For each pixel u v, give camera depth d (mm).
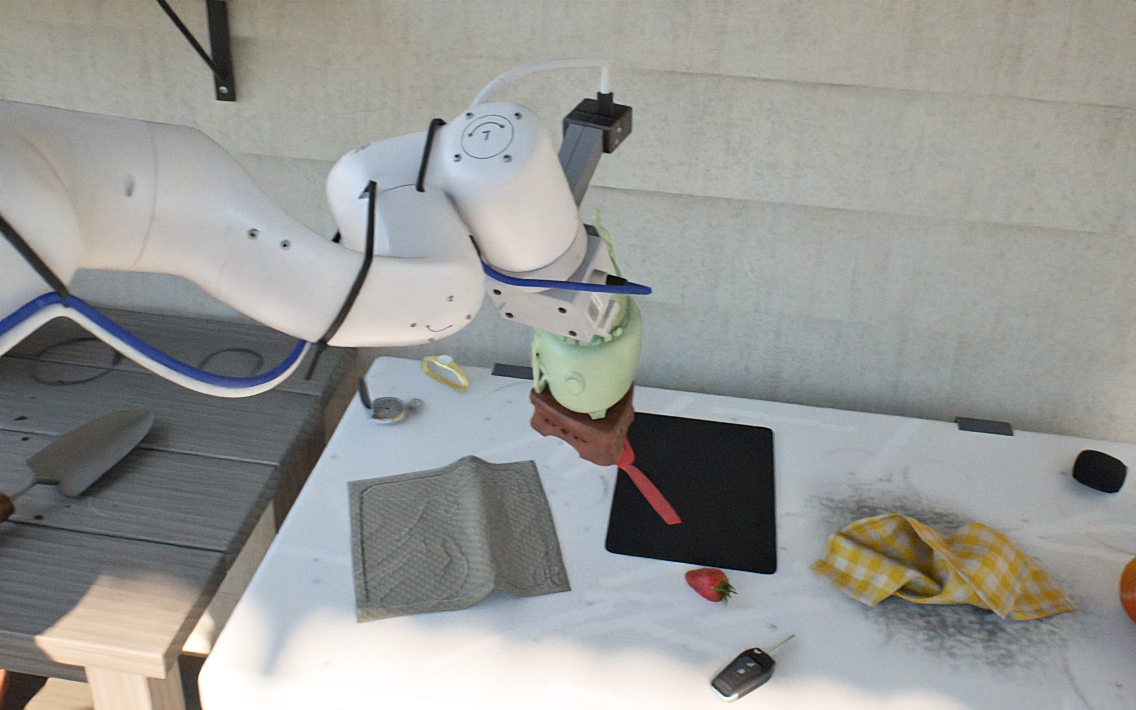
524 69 799
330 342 653
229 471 1194
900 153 1262
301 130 1371
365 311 636
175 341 1421
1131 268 1278
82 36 1372
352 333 648
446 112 1332
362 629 963
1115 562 1064
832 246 1326
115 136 582
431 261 651
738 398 1294
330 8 1297
